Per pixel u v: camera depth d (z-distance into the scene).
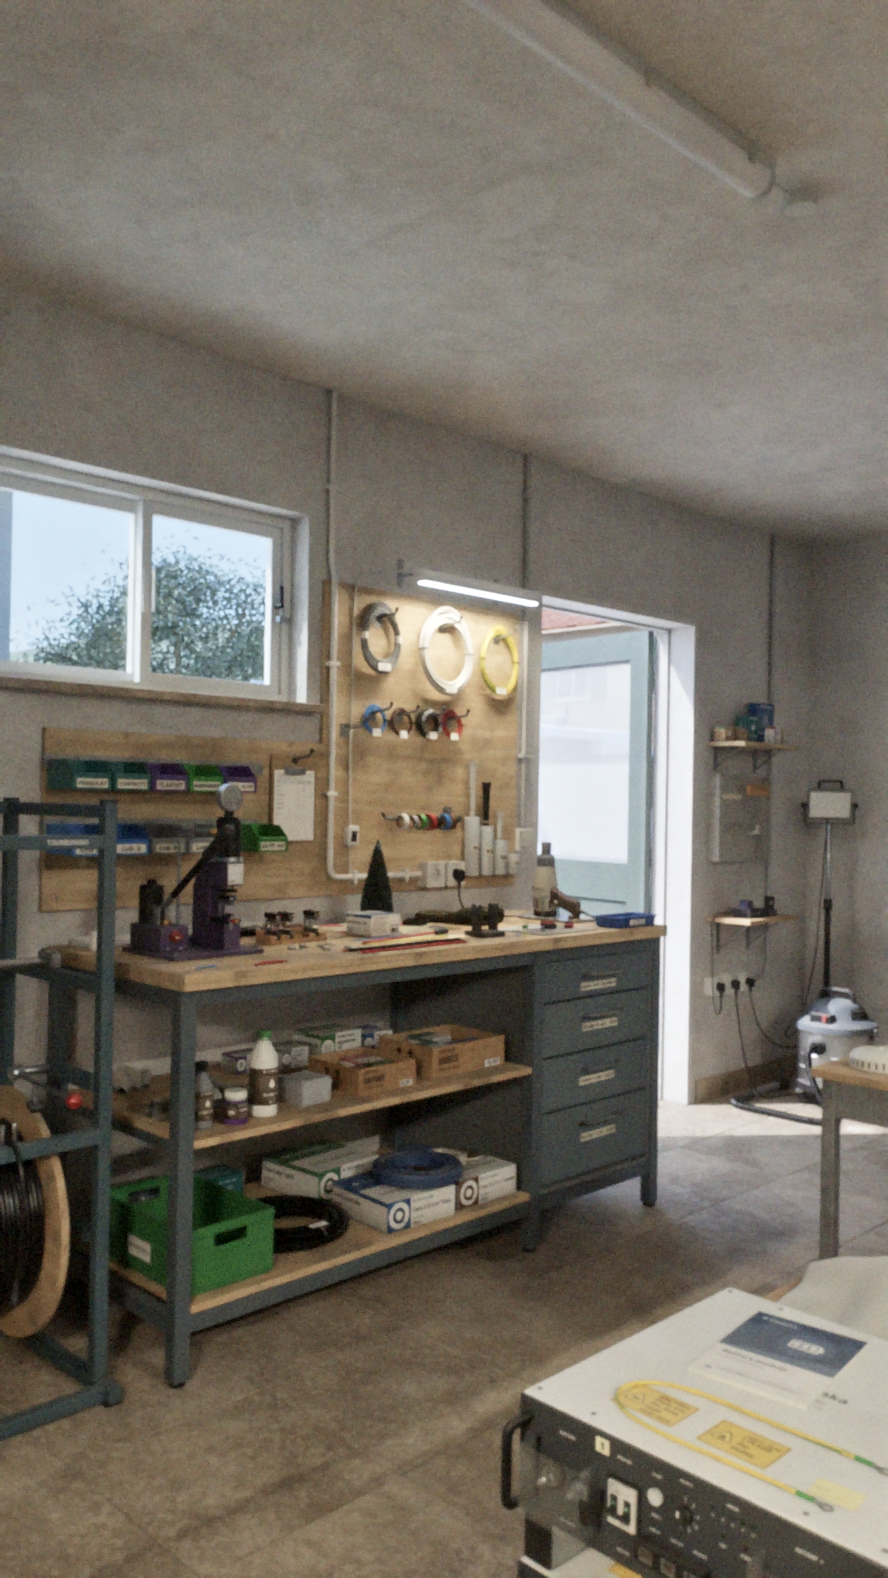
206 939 2.994
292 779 3.605
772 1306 1.651
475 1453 2.375
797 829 5.792
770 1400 1.390
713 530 5.257
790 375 3.529
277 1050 3.357
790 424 3.982
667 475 4.627
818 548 5.842
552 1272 3.295
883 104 2.160
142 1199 3.082
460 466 4.143
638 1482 1.281
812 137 2.271
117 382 3.219
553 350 3.367
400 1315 3.004
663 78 2.085
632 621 5.048
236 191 2.513
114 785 3.040
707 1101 5.224
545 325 3.191
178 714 3.360
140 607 3.381
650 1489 1.264
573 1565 1.390
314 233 2.694
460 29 1.972
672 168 2.391
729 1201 3.913
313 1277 2.877
